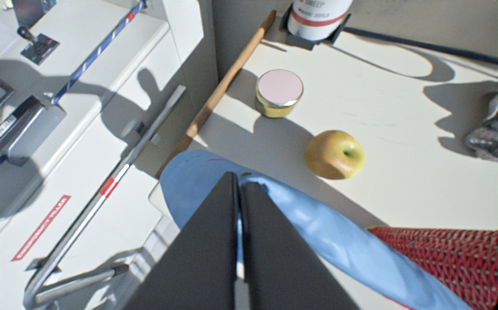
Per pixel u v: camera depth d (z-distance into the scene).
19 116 0.358
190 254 0.054
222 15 0.691
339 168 0.276
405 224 0.290
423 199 0.296
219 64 0.921
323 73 0.400
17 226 0.400
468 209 0.283
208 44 0.664
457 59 0.358
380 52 0.391
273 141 0.371
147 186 0.801
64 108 0.434
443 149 0.314
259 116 0.395
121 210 0.720
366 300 0.270
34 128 0.382
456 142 0.314
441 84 0.348
